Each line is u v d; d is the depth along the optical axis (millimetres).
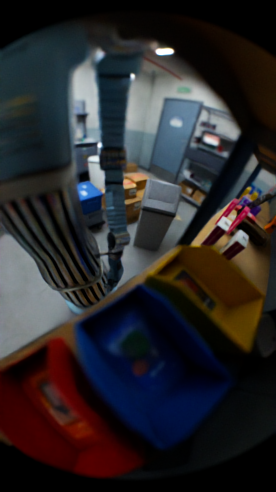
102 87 140
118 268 495
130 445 50
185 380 171
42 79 65
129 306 271
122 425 90
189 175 2290
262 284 358
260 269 406
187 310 210
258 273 391
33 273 1148
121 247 461
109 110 191
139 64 101
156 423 94
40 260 339
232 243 331
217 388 106
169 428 75
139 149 3245
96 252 389
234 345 142
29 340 757
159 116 2296
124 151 306
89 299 675
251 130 131
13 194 163
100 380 110
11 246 1292
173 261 369
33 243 275
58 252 366
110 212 396
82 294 577
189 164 2481
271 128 95
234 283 249
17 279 1065
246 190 856
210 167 1791
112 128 233
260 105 59
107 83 133
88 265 473
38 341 191
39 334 814
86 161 2111
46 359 170
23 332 782
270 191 1385
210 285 313
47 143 142
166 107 2028
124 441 55
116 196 378
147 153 3208
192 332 148
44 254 322
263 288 347
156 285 262
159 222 1196
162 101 1992
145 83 1735
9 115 81
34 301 979
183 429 64
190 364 199
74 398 90
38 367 155
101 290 722
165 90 1757
